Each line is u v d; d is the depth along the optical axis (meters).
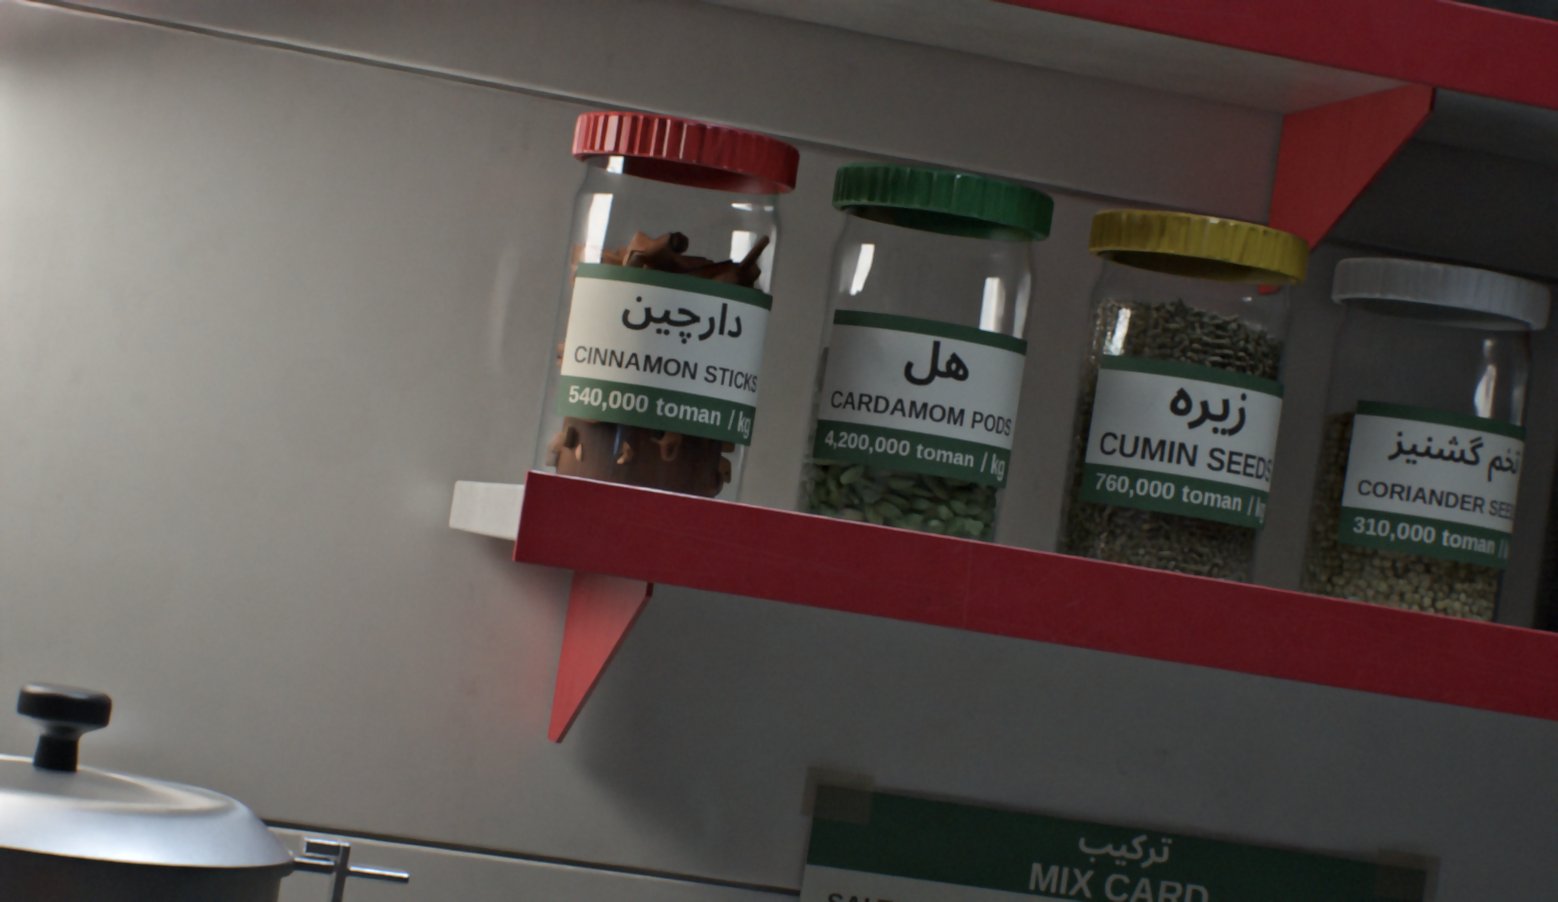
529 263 1.530
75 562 1.483
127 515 1.489
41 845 1.181
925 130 1.573
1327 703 1.619
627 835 1.540
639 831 1.541
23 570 1.478
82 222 1.485
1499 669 1.428
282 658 1.504
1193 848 1.599
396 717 1.516
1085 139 1.591
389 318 1.515
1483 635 1.427
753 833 1.553
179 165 1.494
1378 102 1.501
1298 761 1.615
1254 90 1.553
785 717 1.557
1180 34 1.397
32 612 1.479
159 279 1.492
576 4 1.535
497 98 1.527
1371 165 1.497
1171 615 1.395
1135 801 1.596
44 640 1.480
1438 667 1.422
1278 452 1.613
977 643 1.578
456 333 1.522
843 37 1.564
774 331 1.556
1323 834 1.618
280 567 1.504
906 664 1.570
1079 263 1.591
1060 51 1.528
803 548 1.359
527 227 1.530
